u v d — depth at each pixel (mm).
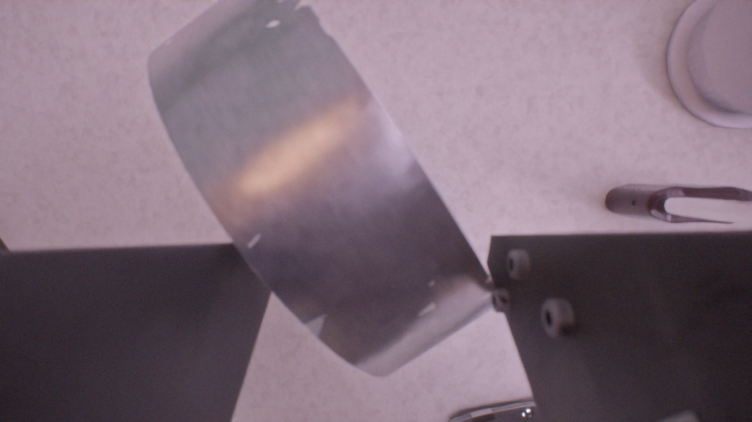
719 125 199
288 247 81
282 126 80
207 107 84
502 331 214
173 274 61
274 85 81
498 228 210
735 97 177
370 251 83
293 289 84
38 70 216
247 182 80
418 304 92
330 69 79
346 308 87
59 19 213
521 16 201
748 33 158
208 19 97
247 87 82
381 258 84
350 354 95
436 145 208
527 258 81
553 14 201
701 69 189
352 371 220
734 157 202
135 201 219
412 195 80
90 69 214
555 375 70
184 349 63
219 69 86
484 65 204
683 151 203
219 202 81
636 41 200
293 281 83
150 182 217
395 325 94
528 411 207
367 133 78
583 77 202
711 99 195
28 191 221
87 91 215
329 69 79
